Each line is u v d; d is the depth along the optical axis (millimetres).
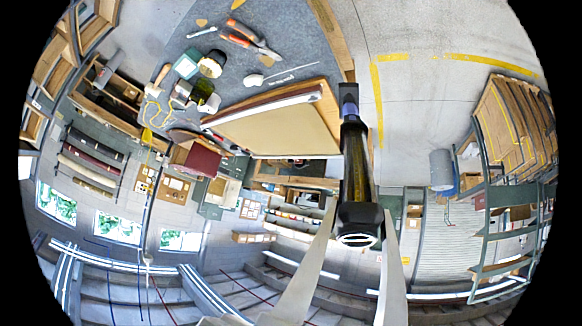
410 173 3039
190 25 289
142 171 2284
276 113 602
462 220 2508
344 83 327
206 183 3051
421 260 2850
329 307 2763
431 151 1960
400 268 75
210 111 638
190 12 247
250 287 3342
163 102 734
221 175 3395
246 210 4734
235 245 4292
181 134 1101
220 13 263
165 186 2711
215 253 3667
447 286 1887
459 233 2433
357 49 989
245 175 4194
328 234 108
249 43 345
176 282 2387
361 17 721
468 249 2028
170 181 2815
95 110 1086
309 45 338
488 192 675
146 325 775
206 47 374
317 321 2293
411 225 3480
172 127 1117
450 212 2849
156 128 1230
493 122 580
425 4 404
